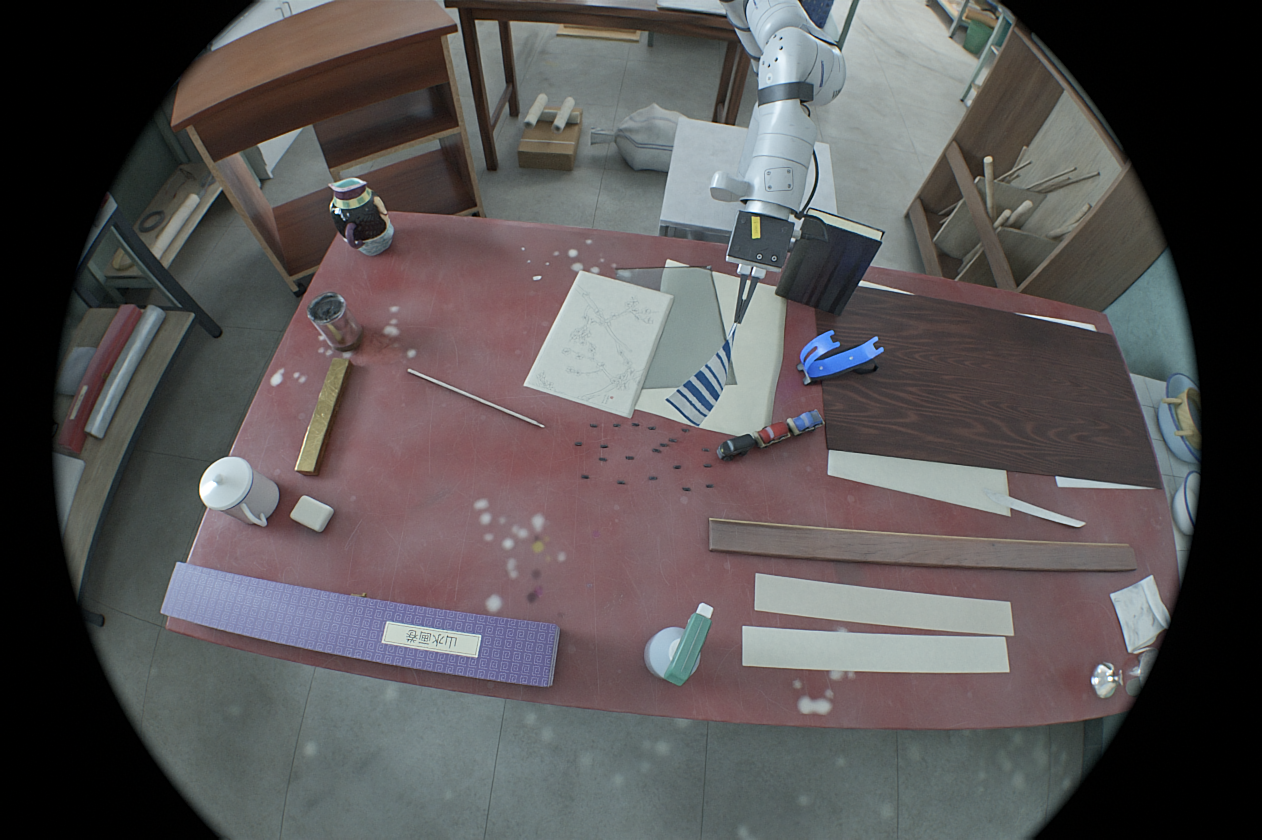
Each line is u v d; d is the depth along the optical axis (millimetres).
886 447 939
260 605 683
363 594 728
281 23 1473
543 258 1106
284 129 1439
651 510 863
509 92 2451
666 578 813
